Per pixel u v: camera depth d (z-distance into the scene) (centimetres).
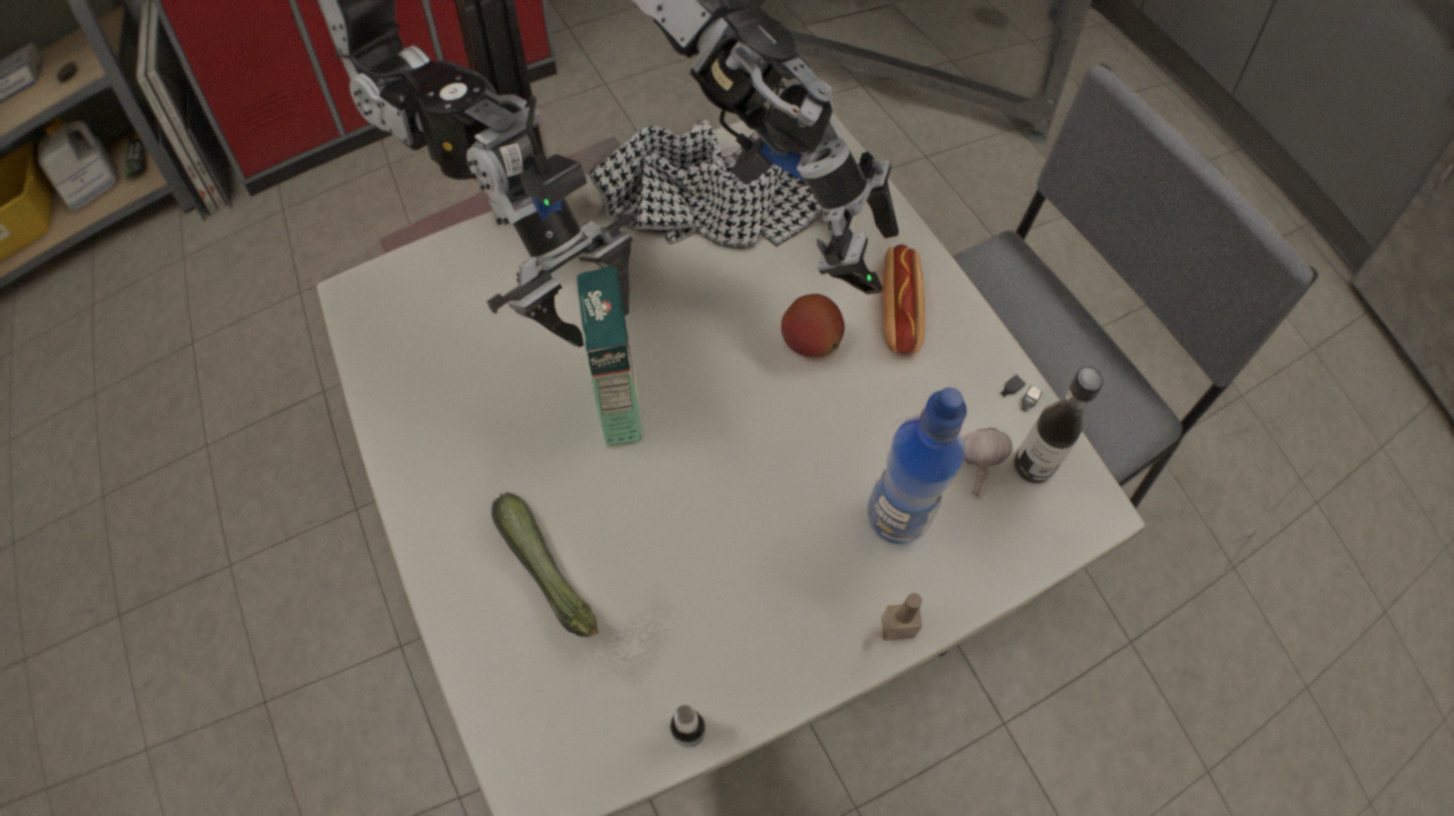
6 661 150.5
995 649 157.8
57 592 159.5
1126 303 196.7
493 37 99.6
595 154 153.0
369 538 168.3
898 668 83.1
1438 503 169.9
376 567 165.3
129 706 148.5
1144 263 122.9
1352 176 186.8
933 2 253.4
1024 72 237.4
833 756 148.8
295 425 180.7
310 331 192.7
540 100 229.2
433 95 81.6
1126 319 194.4
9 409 182.8
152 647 155.0
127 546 165.7
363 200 212.5
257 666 154.5
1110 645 157.4
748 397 97.7
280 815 140.5
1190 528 168.9
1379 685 149.5
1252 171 221.5
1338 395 184.8
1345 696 149.1
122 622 157.2
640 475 93.2
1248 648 155.7
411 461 93.8
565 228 84.1
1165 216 116.0
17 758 140.0
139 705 148.8
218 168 209.1
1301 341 192.4
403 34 198.4
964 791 145.1
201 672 153.2
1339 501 171.0
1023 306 136.2
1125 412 126.9
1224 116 228.7
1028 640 158.5
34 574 161.2
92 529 167.3
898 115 226.1
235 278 201.1
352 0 80.7
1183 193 111.5
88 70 170.0
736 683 82.6
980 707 152.6
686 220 107.9
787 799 145.2
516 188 84.3
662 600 86.6
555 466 93.6
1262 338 108.9
